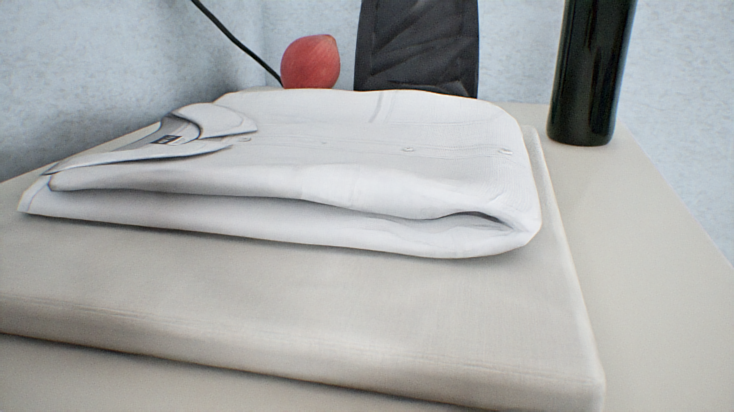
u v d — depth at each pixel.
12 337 0.218
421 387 0.182
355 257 0.240
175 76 0.595
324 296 0.210
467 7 0.474
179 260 0.234
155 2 0.549
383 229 0.240
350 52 0.773
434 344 0.184
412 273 0.228
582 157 0.463
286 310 0.200
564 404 0.174
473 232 0.234
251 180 0.240
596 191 0.387
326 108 0.409
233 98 0.431
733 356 0.216
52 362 0.204
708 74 0.678
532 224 0.227
